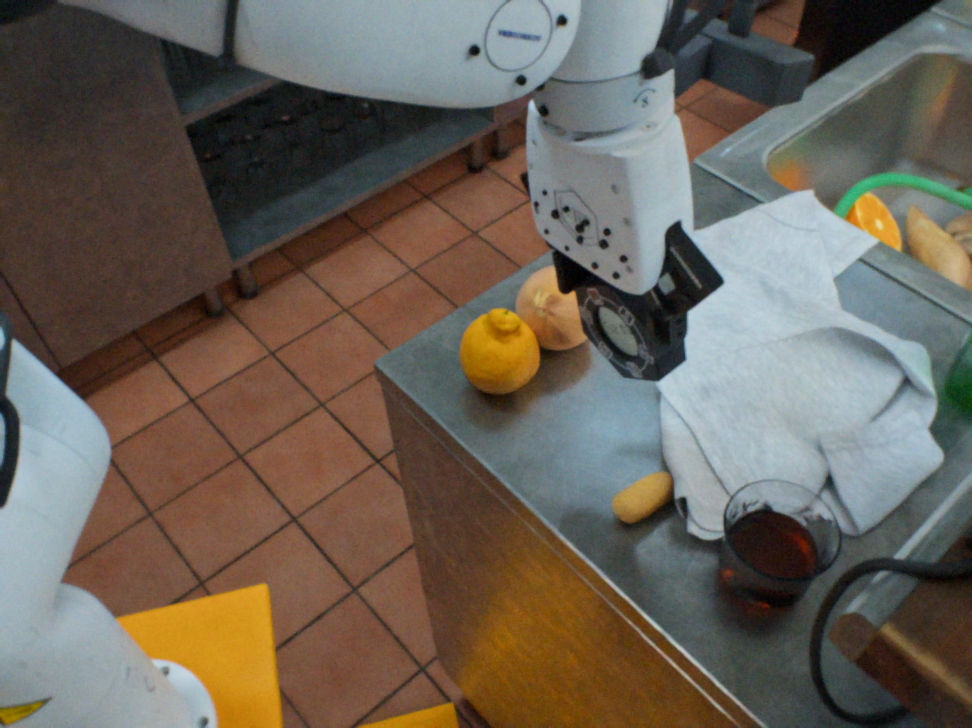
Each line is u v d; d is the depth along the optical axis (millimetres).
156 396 1885
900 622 425
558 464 721
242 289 2047
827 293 837
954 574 434
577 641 781
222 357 1953
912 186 1122
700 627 629
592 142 456
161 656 693
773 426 720
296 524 1676
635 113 441
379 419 1833
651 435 738
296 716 1443
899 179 1112
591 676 805
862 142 1165
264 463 1768
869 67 1099
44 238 1573
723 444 722
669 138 457
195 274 1853
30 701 463
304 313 2036
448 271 2117
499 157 2390
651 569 659
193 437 1813
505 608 902
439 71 326
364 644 1520
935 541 452
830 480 703
